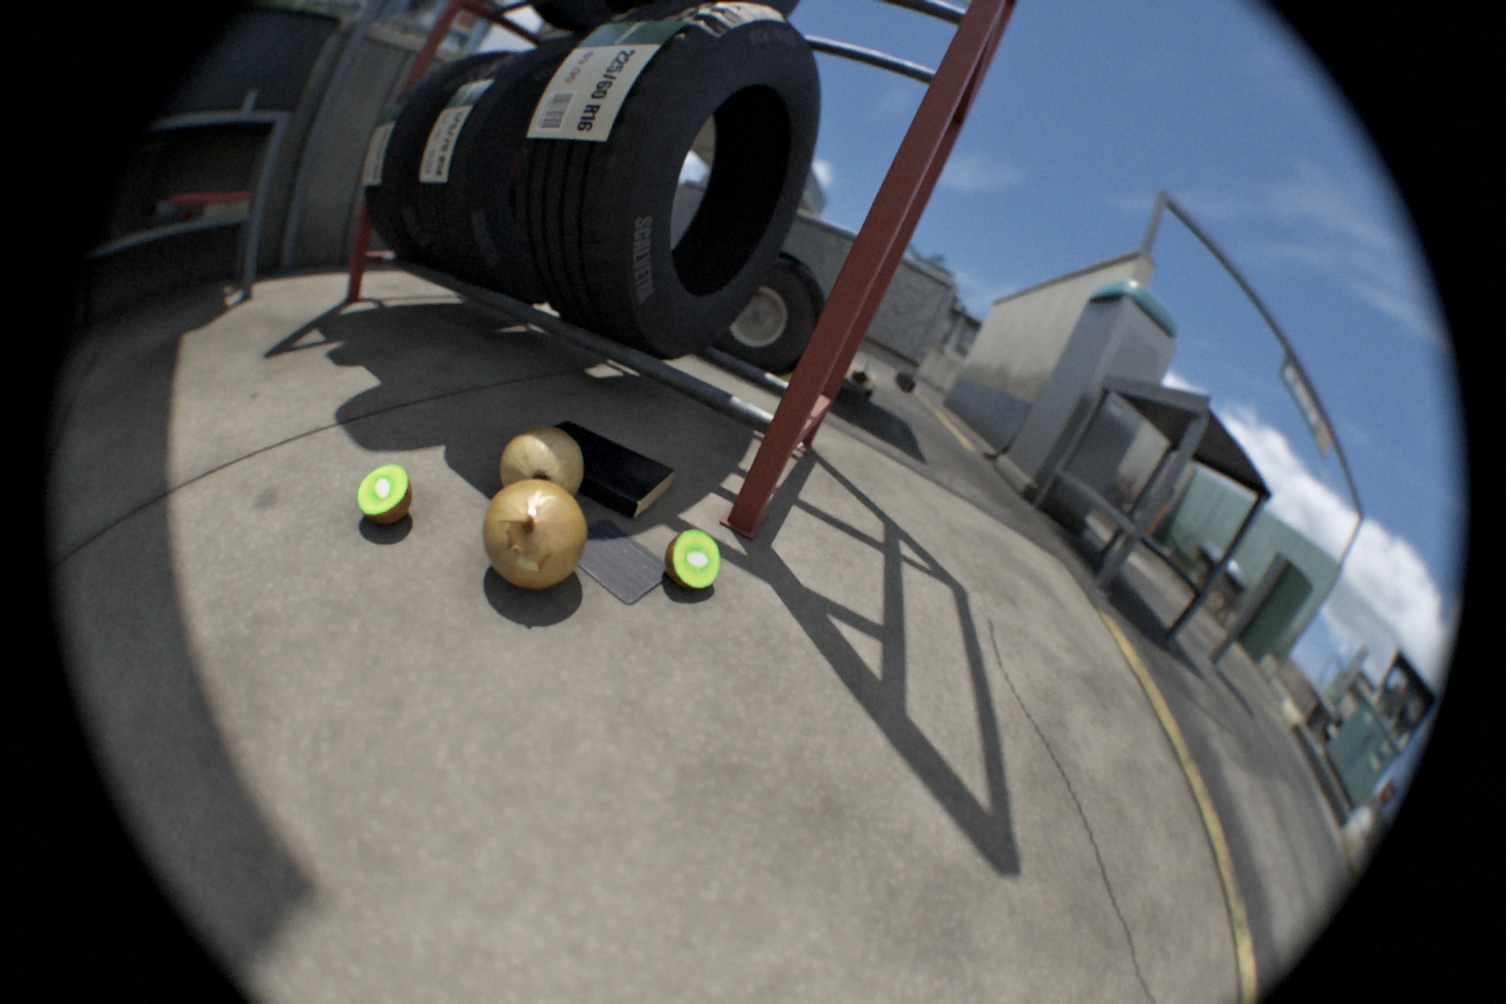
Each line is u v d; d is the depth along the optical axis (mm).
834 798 248
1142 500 1522
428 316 737
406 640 207
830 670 368
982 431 4363
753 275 816
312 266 761
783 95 471
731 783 235
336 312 553
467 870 116
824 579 502
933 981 120
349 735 133
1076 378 1760
